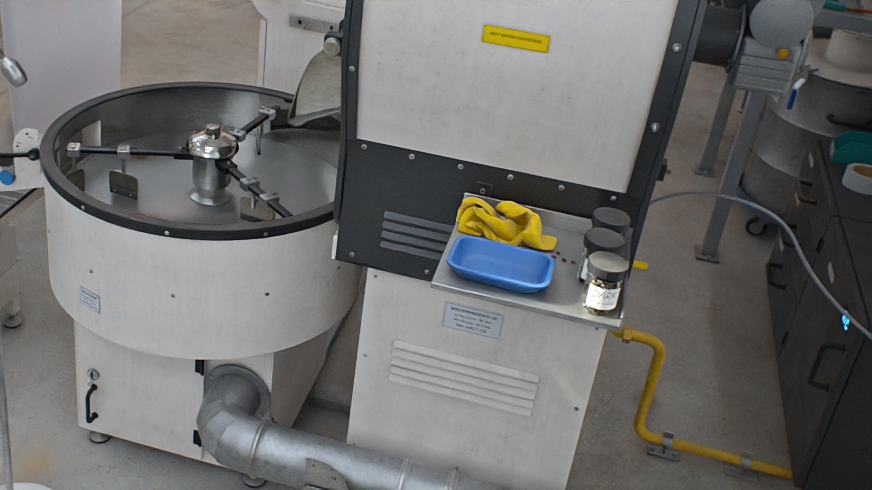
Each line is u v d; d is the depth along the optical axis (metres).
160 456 2.649
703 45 1.963
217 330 2.238
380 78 1.821
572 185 1.855
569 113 1.751
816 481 2.617
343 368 3.029
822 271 2.823
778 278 3.334
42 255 3.412
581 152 1.800
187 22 5.479
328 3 3.053
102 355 2.480
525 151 1.836
